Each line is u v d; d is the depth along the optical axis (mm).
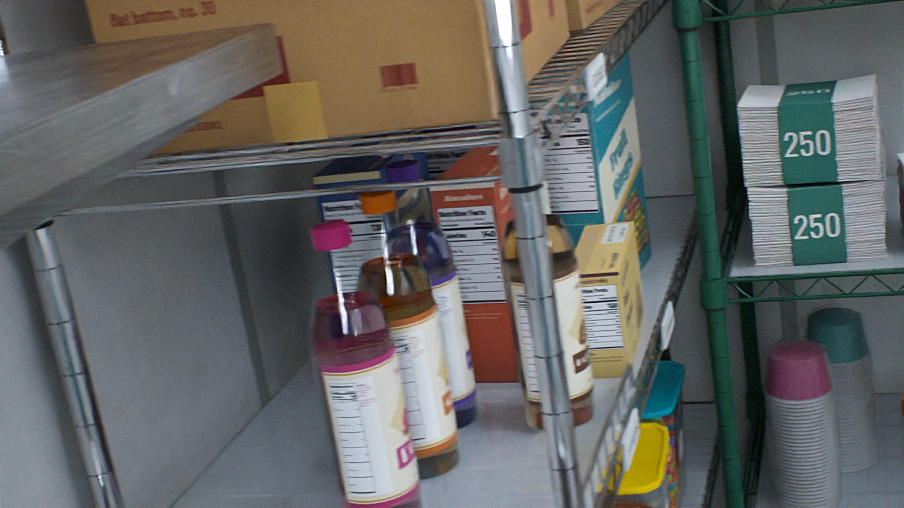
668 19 2110
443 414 1294
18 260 1170
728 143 2112
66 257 1241
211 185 1524
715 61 2112
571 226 1682
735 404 2294
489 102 1075
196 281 1477
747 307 2191
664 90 2148
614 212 1702
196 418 1458
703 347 2275
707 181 1694
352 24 1080
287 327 1699
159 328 1394
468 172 1482
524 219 1023
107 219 1311
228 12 1101
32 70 859
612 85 1708
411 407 1277
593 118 1628
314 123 1115
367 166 1497
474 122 1084
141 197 1375
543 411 1077
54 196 920
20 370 1164
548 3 1338
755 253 1749
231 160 1100
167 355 1407
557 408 1069
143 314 1365
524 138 999
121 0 1120
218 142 1142
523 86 995
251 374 1593
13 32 1183
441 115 1088
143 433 1352
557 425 1074
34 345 1185
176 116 784
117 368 1313
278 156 1087
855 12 2032
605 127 1674
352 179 1481
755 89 1782
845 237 1713
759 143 1709
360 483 1193
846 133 1670
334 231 1144
